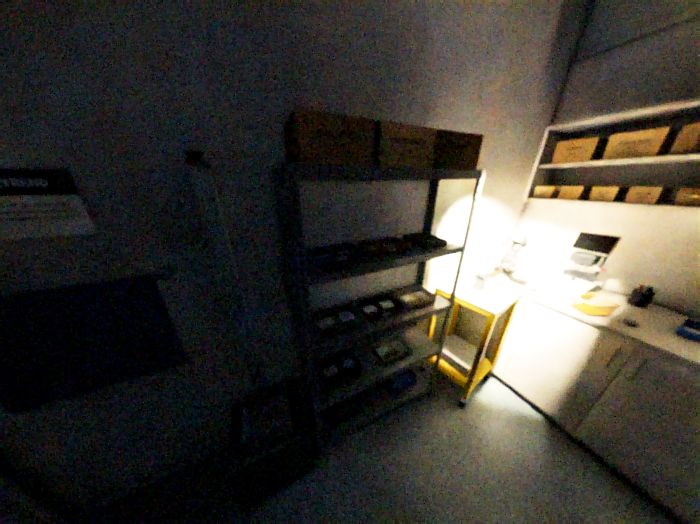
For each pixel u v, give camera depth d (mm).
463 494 1121
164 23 613
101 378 806
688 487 949
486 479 1177
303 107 843
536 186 1568
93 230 702
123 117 644
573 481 1167
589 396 1211
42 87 563
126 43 597
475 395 1643
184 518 1048
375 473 1205
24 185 606
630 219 1320
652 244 1261
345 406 1428
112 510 1076
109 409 935
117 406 946
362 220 1159
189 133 723
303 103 838
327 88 855
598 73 1337
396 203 1219
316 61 806
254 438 948
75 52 565
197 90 693
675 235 1186
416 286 1448
